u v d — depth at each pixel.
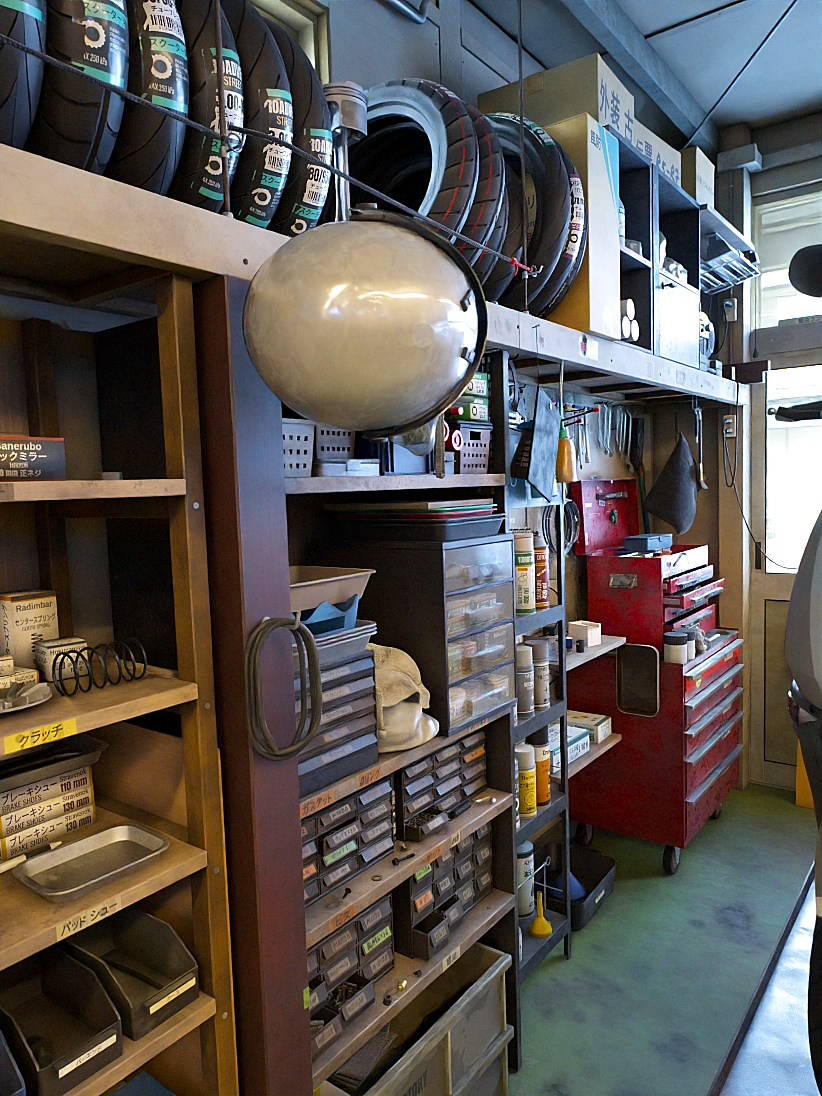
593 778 2.690
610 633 2.733
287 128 1.094
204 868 1.037
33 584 1.235
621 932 2.282
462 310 0.882
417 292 0.832
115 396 1.289
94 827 1.113
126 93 0.859
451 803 1.600
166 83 0.952
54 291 1.227
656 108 2.915
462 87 2.201
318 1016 1.311
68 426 1.288
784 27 2.413
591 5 2.121
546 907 2.320
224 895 1.059
